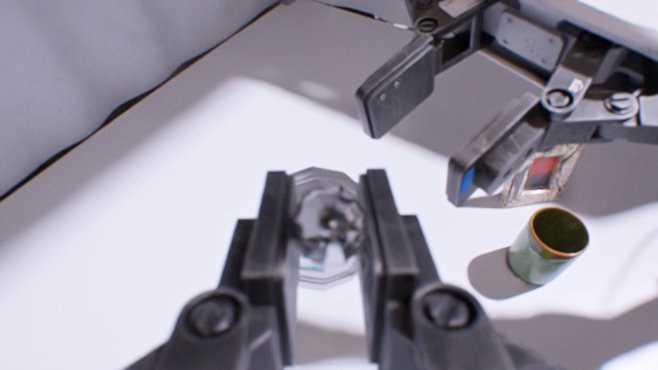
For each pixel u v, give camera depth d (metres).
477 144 0.129
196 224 0.586
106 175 0.649
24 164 0.639
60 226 0.586
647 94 0.145
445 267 0.537
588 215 0.587
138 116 0.741
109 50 0.691
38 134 0.641
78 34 0.635
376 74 0.152
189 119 0.733
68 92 0.645
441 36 0.163
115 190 0.628
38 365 0.460
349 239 0.066
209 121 0.729
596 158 0.659
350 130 0.709
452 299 0.067
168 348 0.056
